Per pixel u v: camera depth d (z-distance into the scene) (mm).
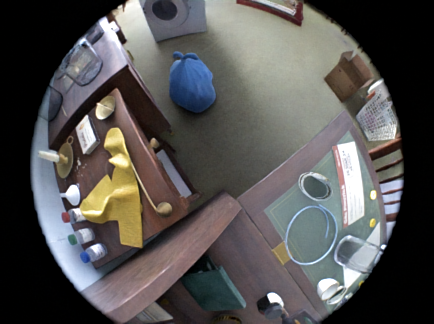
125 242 311
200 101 983
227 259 288
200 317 265
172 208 327
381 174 1066
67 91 352
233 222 299
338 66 915
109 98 353
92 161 340
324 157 316
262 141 1105
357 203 299
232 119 1127
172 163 868
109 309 71
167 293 275
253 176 1074
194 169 1081
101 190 327
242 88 1162
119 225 316
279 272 282
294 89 1166
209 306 222
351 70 793
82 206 295
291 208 302
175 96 926
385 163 1082
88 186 332
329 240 290
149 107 628
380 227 286
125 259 480
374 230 285
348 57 872
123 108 358
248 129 1117
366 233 287
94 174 336
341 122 328
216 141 1106
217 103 1144
